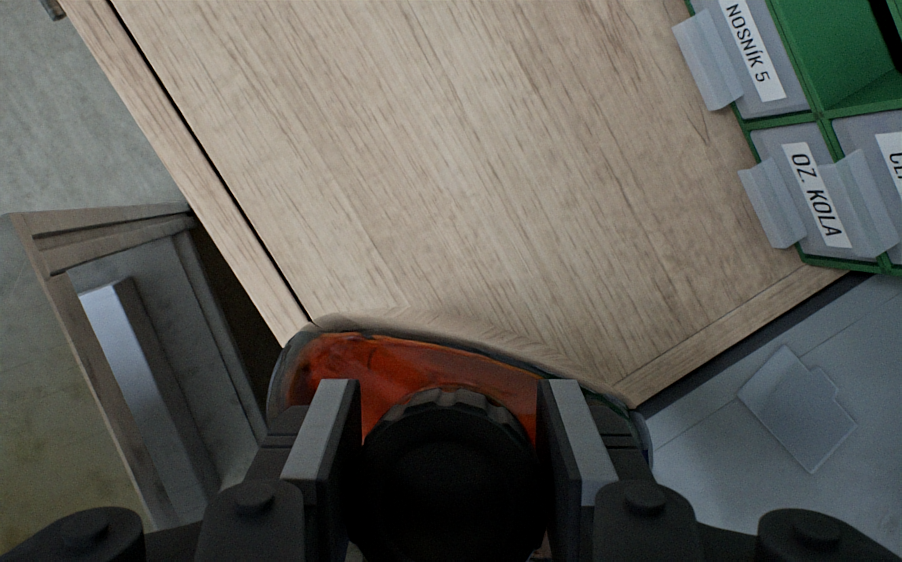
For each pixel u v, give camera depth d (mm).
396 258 369
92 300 858
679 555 83
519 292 384
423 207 369
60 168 1066
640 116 386
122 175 1083
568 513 101
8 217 415
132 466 449
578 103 379
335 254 362
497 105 370
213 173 350
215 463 1007
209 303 993
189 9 337
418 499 110
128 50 337
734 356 421
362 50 354
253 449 1016
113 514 91
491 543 111
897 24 277
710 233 402
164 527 464
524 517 110
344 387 129
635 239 393
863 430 435
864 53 336
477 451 112
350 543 1215
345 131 357
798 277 415
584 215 386
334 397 125
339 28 351
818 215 378
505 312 383
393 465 112
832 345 425
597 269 391
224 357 1005
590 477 100
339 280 364
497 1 365
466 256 376
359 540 112
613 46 379
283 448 117
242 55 344
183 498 904
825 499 435
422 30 359
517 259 382
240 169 349
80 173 1072
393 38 357
